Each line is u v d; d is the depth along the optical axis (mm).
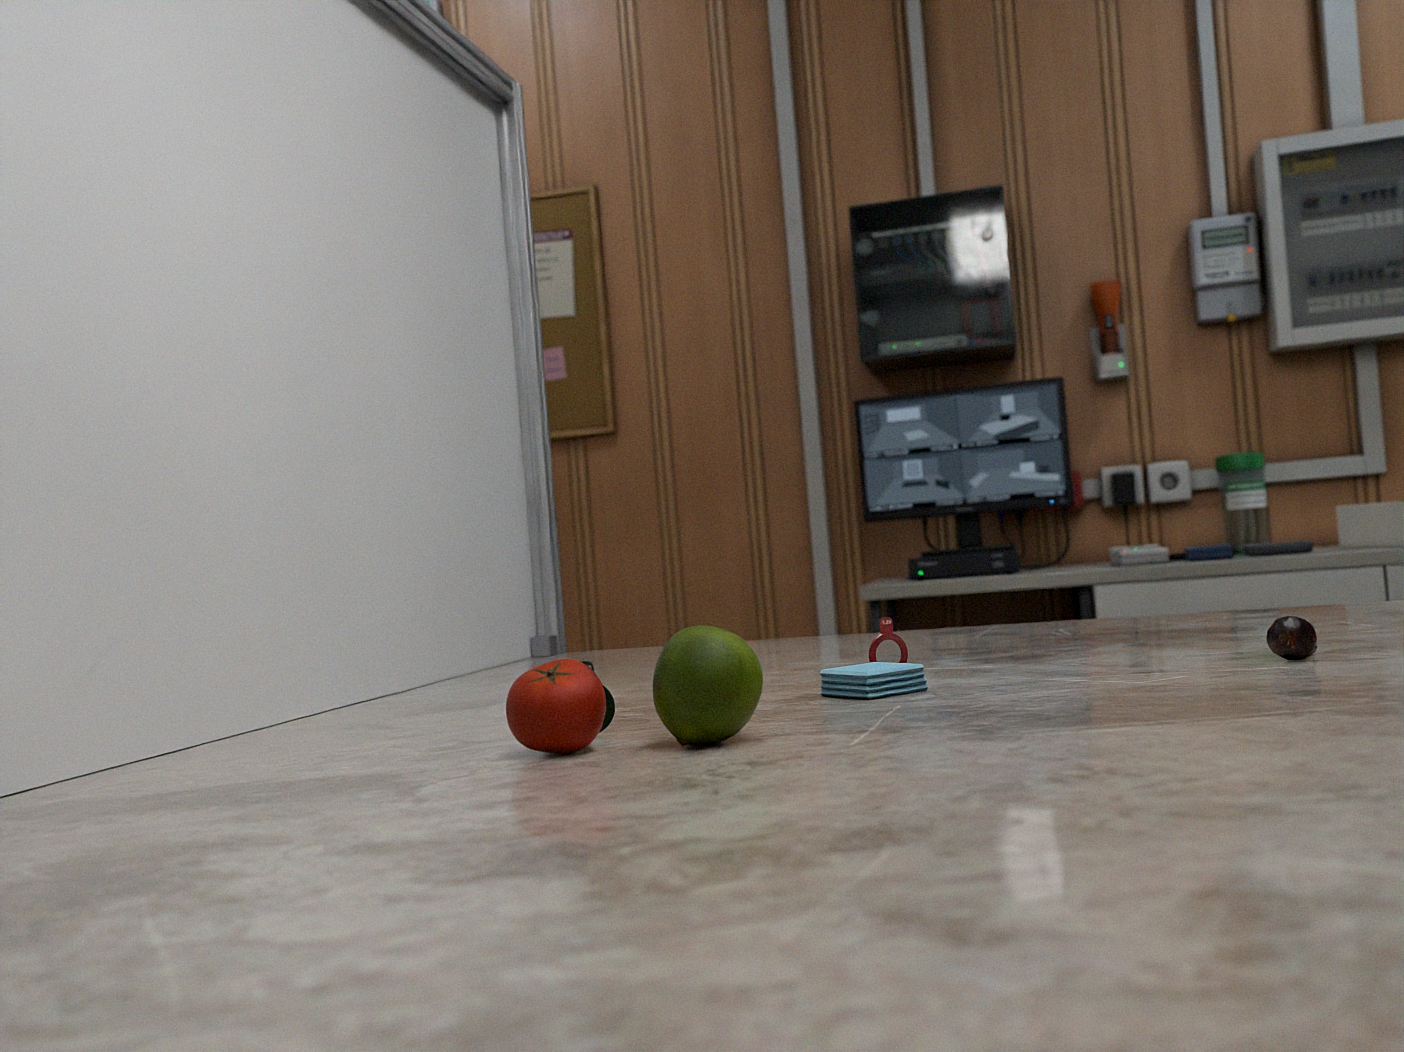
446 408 1555
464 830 614
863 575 3021
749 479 3081
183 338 1079
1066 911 410
